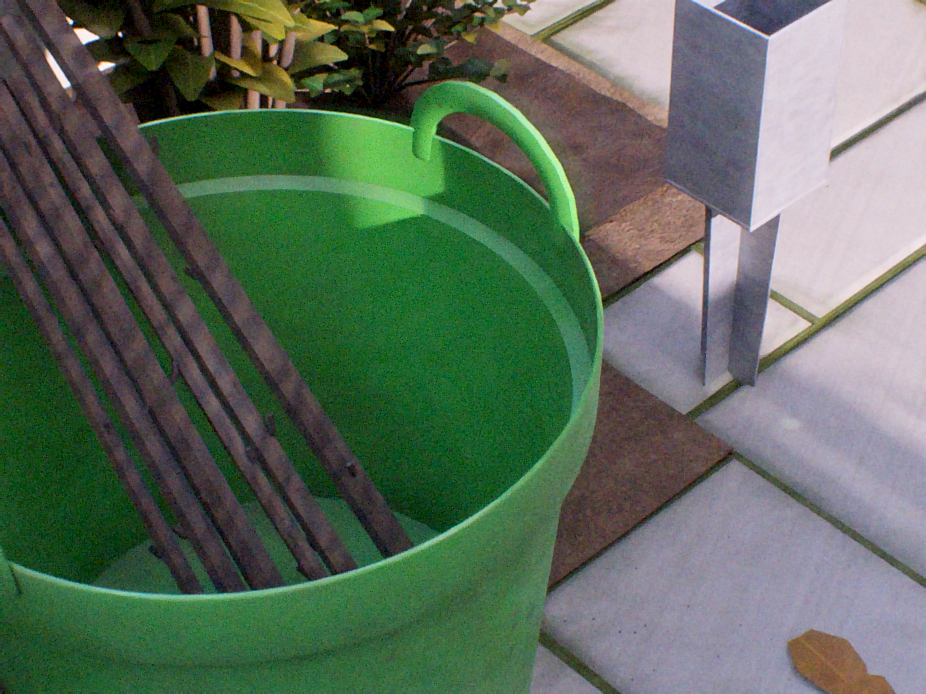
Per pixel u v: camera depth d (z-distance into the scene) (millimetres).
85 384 1092
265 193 1189
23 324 1154
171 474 1097
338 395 1276
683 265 1519
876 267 1512
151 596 877
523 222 1119
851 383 1415
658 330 1463
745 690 1205
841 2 1209
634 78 1716
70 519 1241
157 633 894
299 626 897
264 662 931
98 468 1248
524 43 1765
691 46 1229
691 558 1288
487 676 1050
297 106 1676
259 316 1145
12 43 1122
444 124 1651
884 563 1282
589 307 1054
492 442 1215
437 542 899
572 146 1626
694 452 1365
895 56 1734
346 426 1291
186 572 1096
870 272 1508
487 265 1148
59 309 1098
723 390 1417
